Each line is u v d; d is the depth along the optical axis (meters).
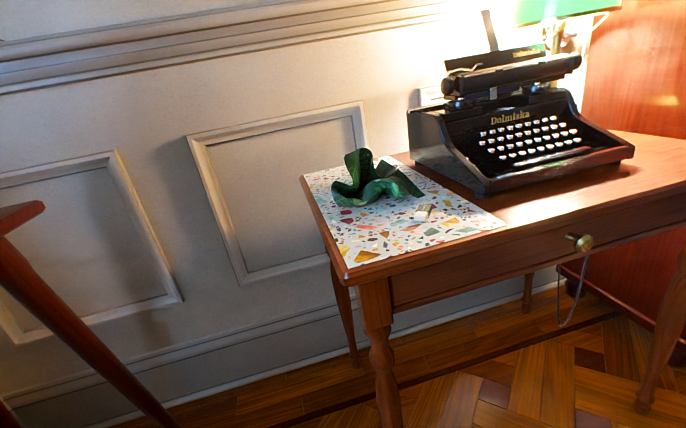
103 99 0.740
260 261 0.986
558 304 1.114
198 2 0.711
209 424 1.003
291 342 1.105
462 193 0.583
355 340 1.057
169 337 1.014
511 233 0.448
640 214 0.534
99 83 0.726
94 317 0.925
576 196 0.502
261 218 0.935
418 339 1.168
